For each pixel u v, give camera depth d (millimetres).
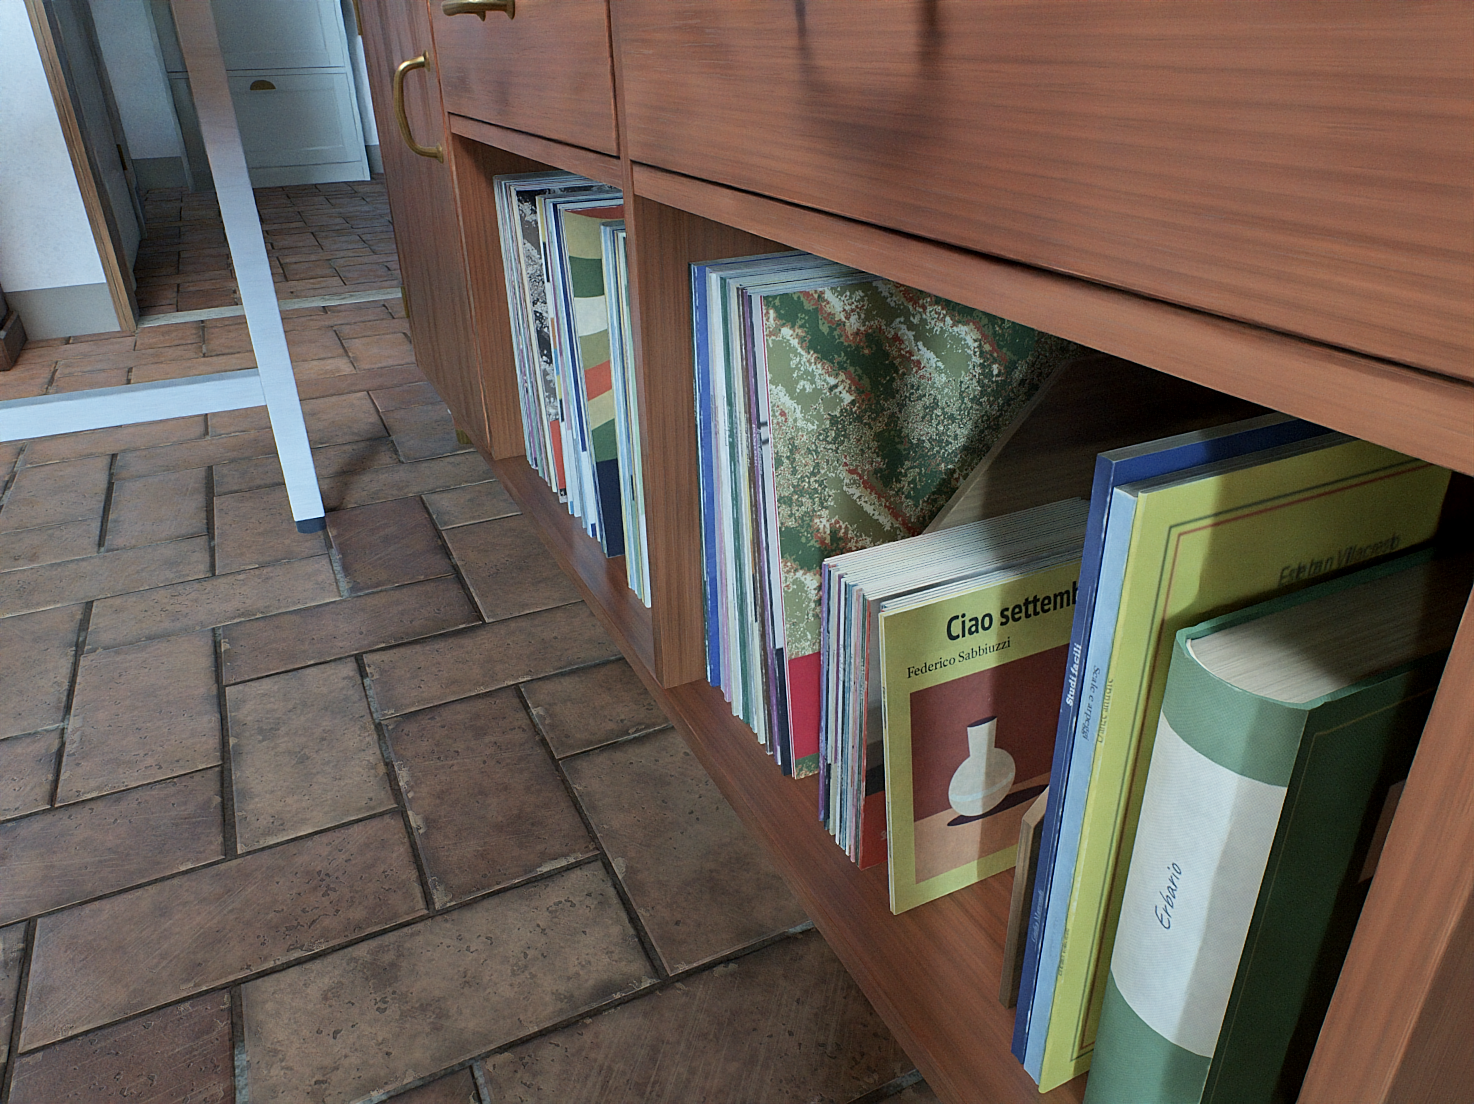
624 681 1043
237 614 1181
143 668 1083
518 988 710
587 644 1108
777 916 762
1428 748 233
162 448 1671
